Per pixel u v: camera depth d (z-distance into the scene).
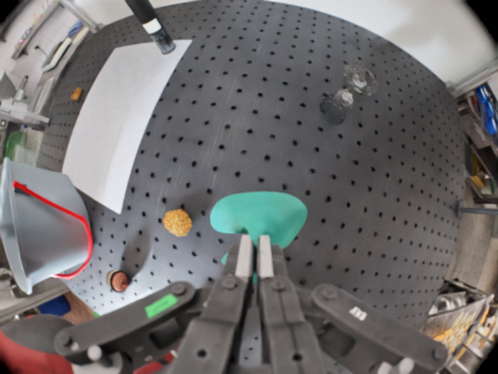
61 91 0.451
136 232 0.385
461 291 0.606
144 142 0.388
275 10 0.365
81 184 0.409
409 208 0.325
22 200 0.183
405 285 0.318
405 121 0.328
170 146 0.380
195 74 0.380
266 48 0.365
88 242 0.388
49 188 0.297
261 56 0.366
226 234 0.365
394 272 0.325
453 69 0.202
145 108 0.390
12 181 0.168
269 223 0.113
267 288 0.057
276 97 0.361
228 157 0.368
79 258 0.358
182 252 0.373
